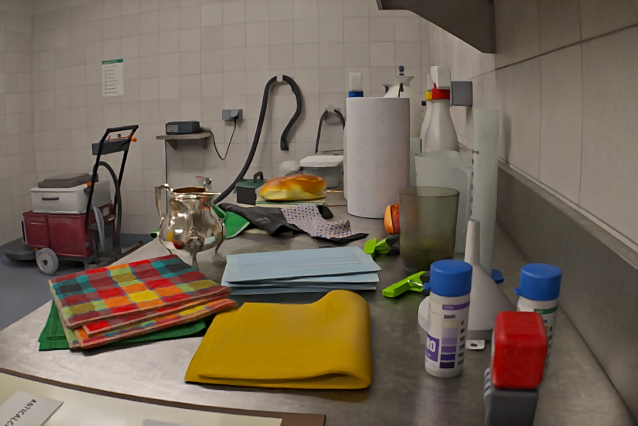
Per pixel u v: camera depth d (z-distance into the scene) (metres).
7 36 3.531
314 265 0.604
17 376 0.354
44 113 3.985
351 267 0.600
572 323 0.457
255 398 0.359
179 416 0.326
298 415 0.333
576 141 0.515
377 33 3.447
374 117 0.909
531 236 0.648
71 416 0.310
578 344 0.412
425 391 0.363
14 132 3.767
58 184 3.238
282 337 0.439
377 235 0.823
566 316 0.475
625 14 0.354
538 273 0.349
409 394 0.360
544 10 0.605
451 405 0.341
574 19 0.489
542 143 0.662
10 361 0.383
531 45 0.693
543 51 0.630
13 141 3.761
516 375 0.280
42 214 3.250
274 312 0.494
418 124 2.231
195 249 0.642
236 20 3.581
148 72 3.762
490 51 0.998
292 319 0.478
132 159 3.919
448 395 0.355
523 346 0.276
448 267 0.374
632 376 0.302
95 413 0.318
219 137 3.769
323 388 0.370
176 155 3.851
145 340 0.447
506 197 0.825
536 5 0.642
